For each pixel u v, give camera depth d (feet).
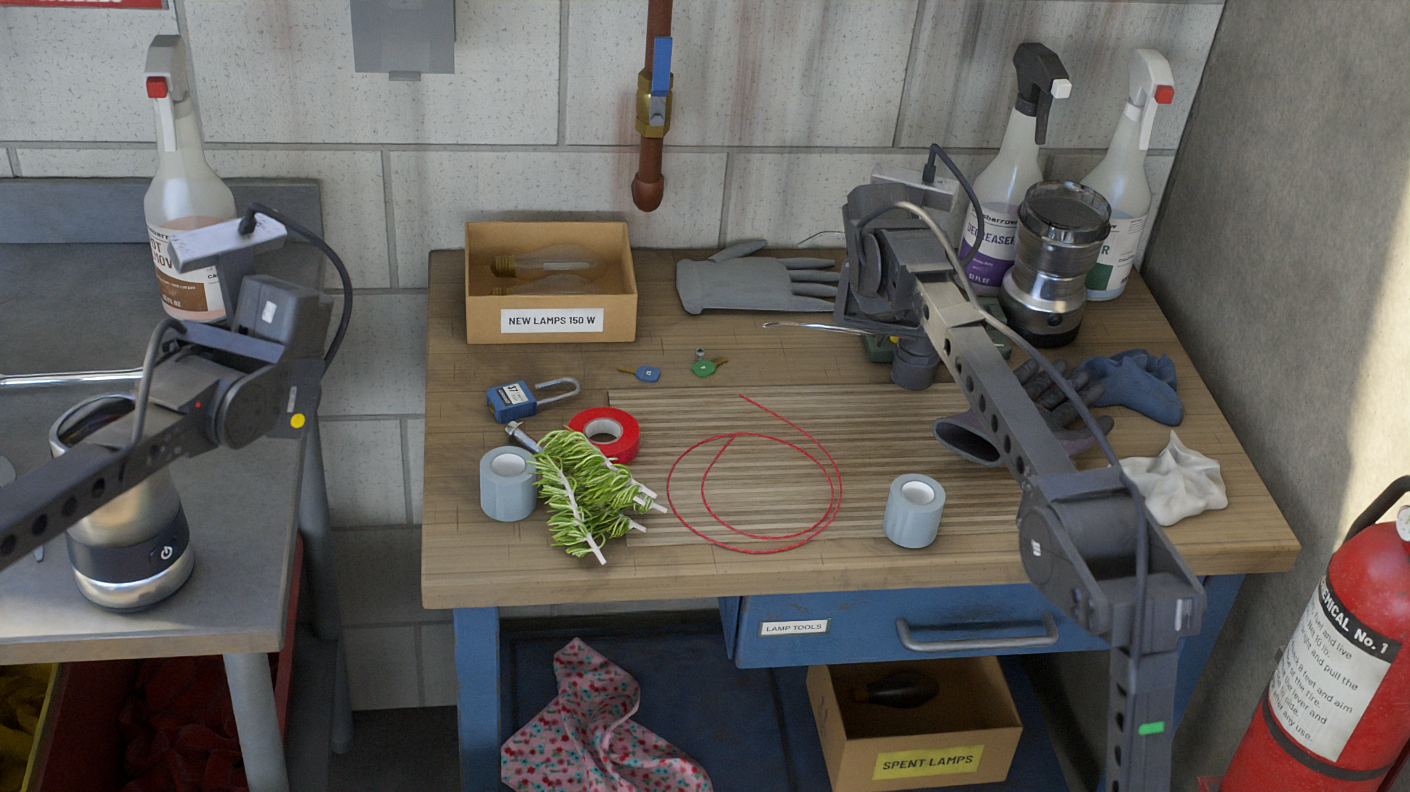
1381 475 4.829
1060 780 6.887
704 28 5.487
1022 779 6.871
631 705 6.936
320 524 6.463
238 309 3.857
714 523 4.864
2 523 3.025
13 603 4.269
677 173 5.872
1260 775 4.710
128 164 5.510
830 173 5.973
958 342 4.190
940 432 5.057
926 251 4.489
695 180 5.904
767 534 4.848
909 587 4.894
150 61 4.679
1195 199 6.039
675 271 5.947
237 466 4.779
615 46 5.483
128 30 5.181
